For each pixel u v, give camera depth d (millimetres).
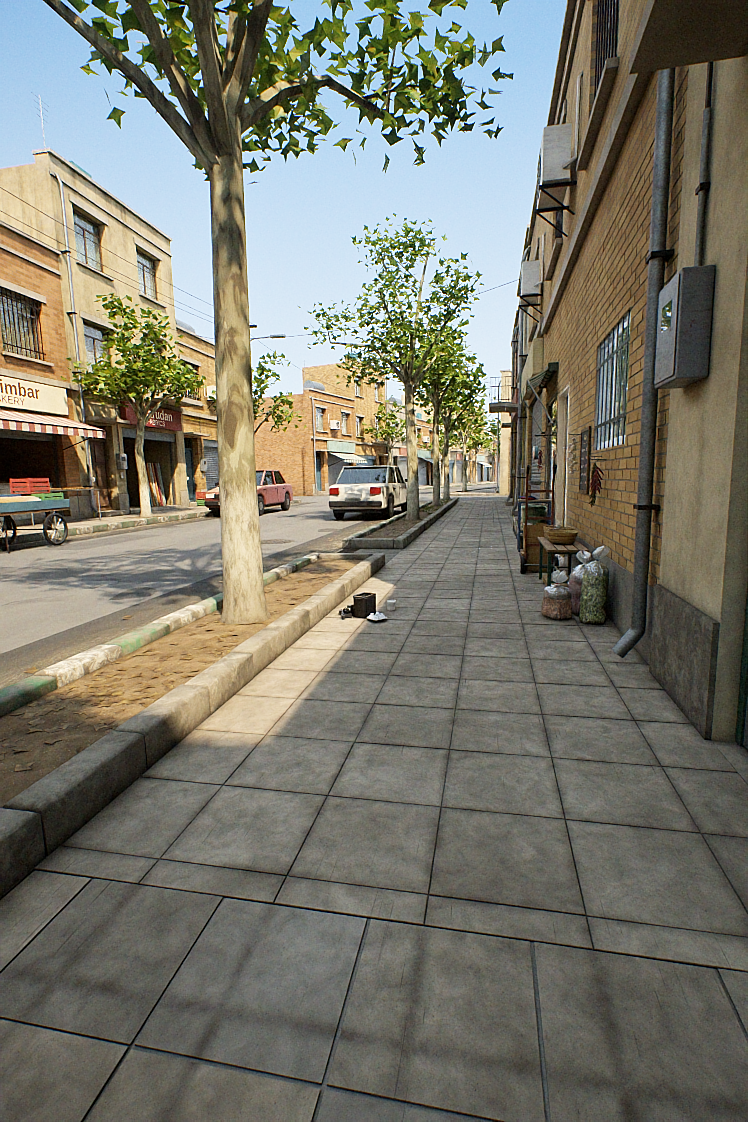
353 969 1255
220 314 3592
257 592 3983
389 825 1759
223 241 3496
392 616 4388
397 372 12712
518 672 3095
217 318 3610
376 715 2574
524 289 9797
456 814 1809
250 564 3919
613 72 4132
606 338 4521
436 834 1711
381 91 4115
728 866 1547
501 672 3100
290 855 1628
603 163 4188
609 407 4304
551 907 1413
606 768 2072
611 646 3520
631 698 2706
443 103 4700
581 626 3994
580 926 1353
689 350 2330
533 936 1326
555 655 3370
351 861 1598
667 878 1507
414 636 3827
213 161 3413
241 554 3882
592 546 4925
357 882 1514
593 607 3997
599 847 1637
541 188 6131
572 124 6404
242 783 2020
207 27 2983
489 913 1399
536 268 9708
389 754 2210
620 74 4010
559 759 2144
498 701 2704
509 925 1360
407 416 12745
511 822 1761
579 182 5846
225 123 3294
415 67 4322
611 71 4122
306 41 4092
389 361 12688
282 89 3706
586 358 5317
